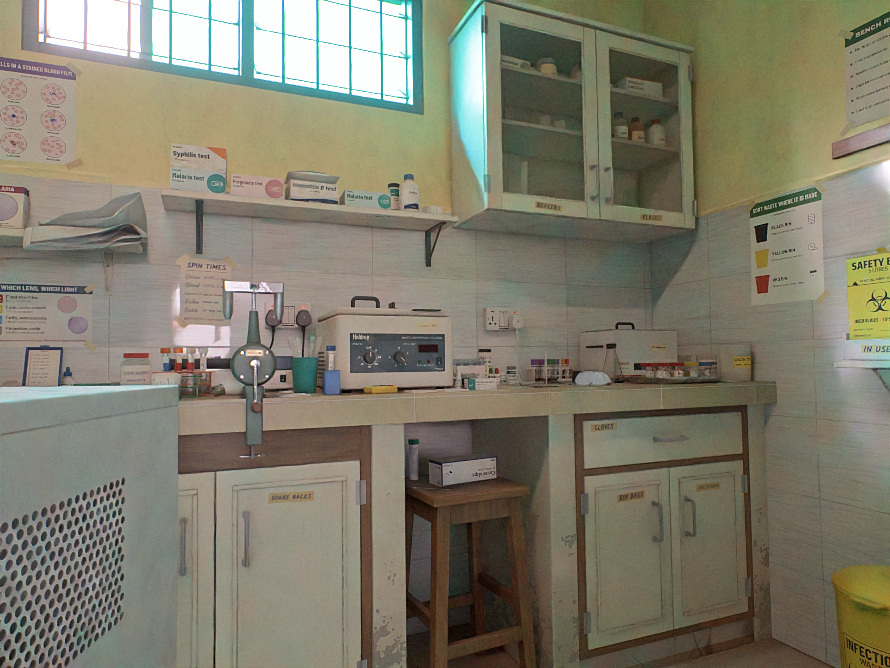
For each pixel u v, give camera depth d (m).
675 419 1.867
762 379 2.030
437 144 2.181
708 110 2.264
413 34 2.173
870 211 1.704
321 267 1.982
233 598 1.335
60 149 1.707
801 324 1.899
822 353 1.834
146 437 0.693
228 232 1.871
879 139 1.678
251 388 1.307
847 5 1.778
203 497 1.323
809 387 1.872
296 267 1.949
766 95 2.031
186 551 1.305
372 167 2.078
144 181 1.781
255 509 1.365
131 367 1.657
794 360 1.920
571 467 1.707
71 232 1.520
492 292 2.230
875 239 1.691
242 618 1.344
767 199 2.015
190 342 1.814
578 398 1.668
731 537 1.937
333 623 1.423
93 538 0.581
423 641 1.997
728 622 1.915
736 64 2.146
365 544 1.462
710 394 1.863
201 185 1.704
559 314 2.343
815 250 1.854
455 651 1.546
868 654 1.372
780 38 1.983
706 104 2.274
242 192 1.749
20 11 1.688
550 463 1.681
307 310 1.906
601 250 2.437
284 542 1.387
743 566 1.951
